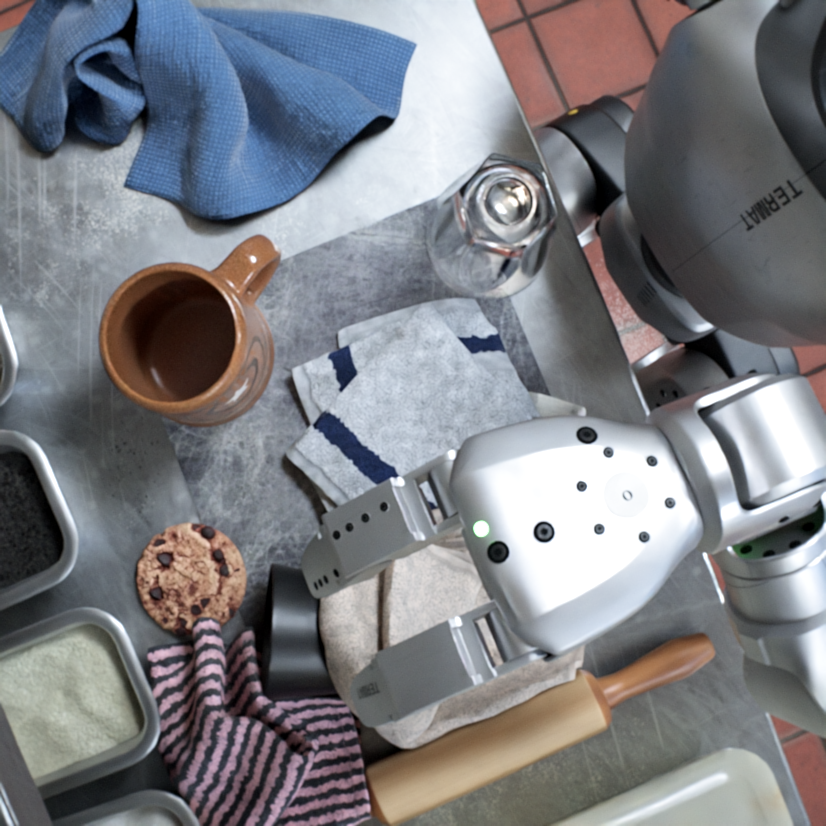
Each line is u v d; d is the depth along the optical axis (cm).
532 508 42.6
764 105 58.7
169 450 82.0
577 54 172.1
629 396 82.2
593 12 172.3
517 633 41.9
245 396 77.3
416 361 78.7
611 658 81.5
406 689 43.7
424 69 83.0
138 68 77.6
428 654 43.4
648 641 81.6
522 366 82.1
